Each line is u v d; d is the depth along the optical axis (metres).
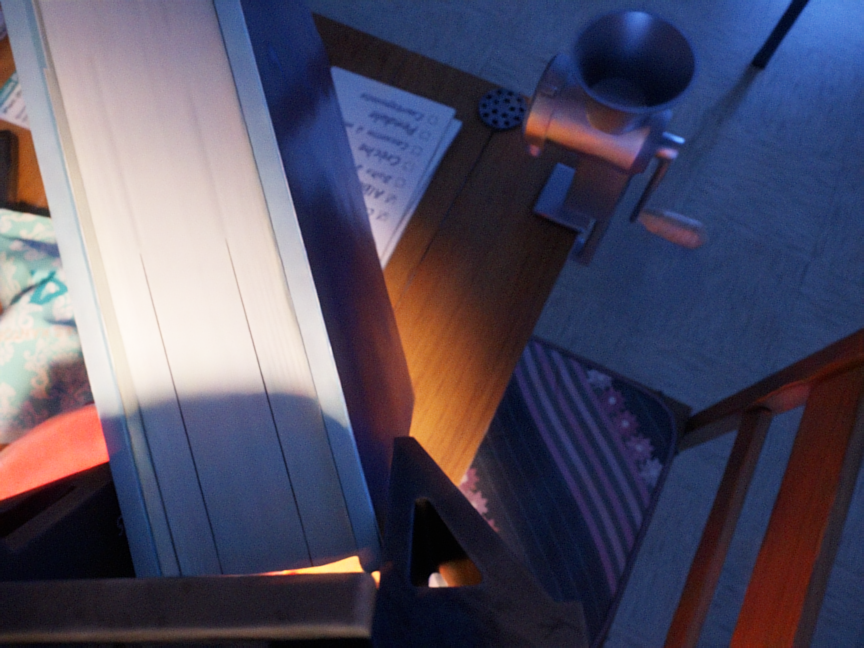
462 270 0.648
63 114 0.120
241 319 0.122
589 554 0.803
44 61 0.119
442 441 0.592
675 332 1.407
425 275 0.647
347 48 0.743
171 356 0.123
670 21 0.480
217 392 0.123
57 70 0.120
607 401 0.871
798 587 0.462
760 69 1.634
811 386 0.595
